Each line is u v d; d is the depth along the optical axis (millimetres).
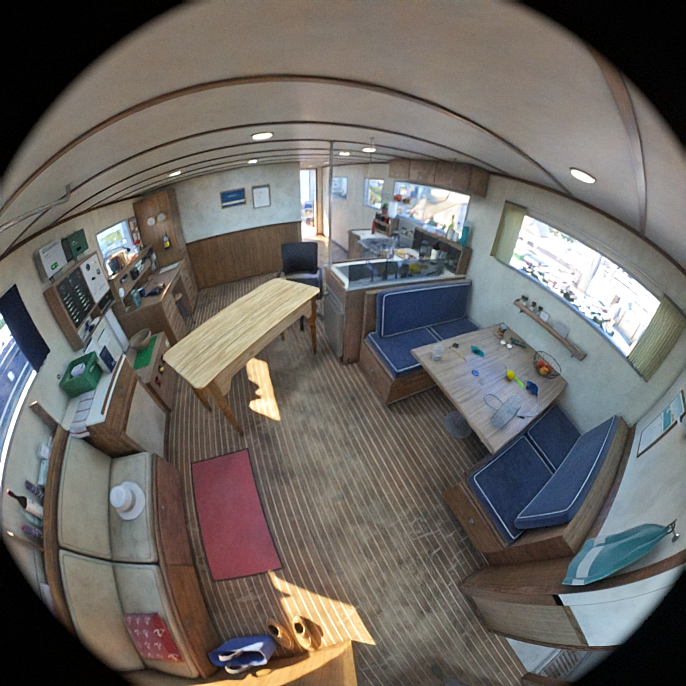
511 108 265
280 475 1566
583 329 1214
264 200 3149
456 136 728
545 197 1129
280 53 159
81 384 849
